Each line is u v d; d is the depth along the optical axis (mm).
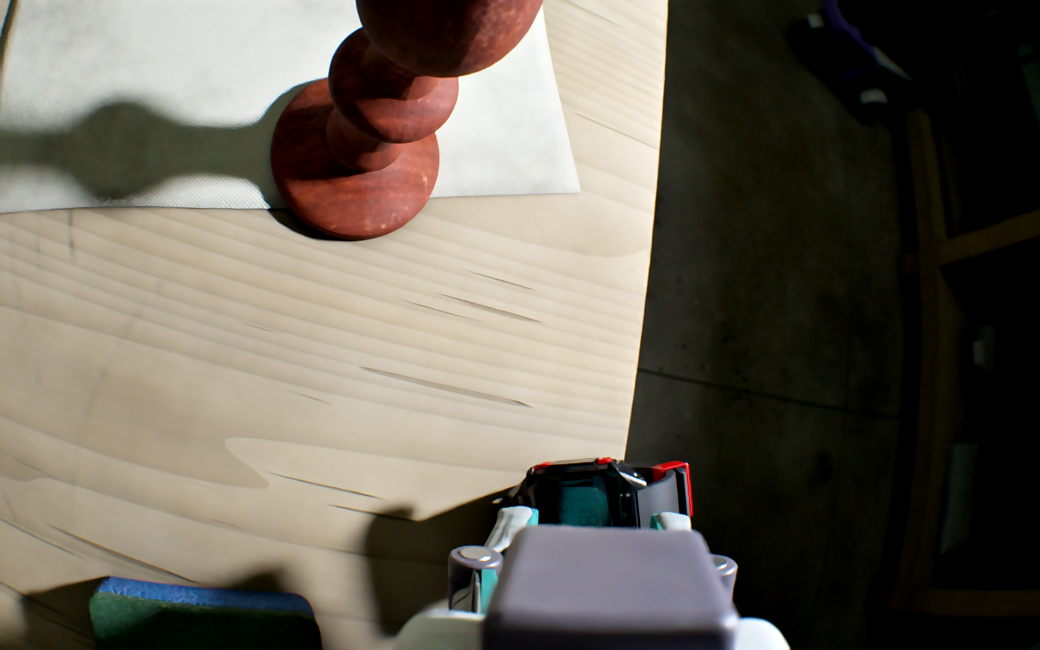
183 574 186
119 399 195
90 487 178
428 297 264
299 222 247
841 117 1960
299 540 213
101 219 207
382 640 213
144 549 181
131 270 210
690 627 58
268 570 203
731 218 1561
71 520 169
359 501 228
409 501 237
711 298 1463
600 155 324
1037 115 1401
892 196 2005
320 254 248
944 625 1560
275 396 225
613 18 356
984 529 1622
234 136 241
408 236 267
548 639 59
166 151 226
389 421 243
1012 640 1203
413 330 258
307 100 249
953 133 2107
